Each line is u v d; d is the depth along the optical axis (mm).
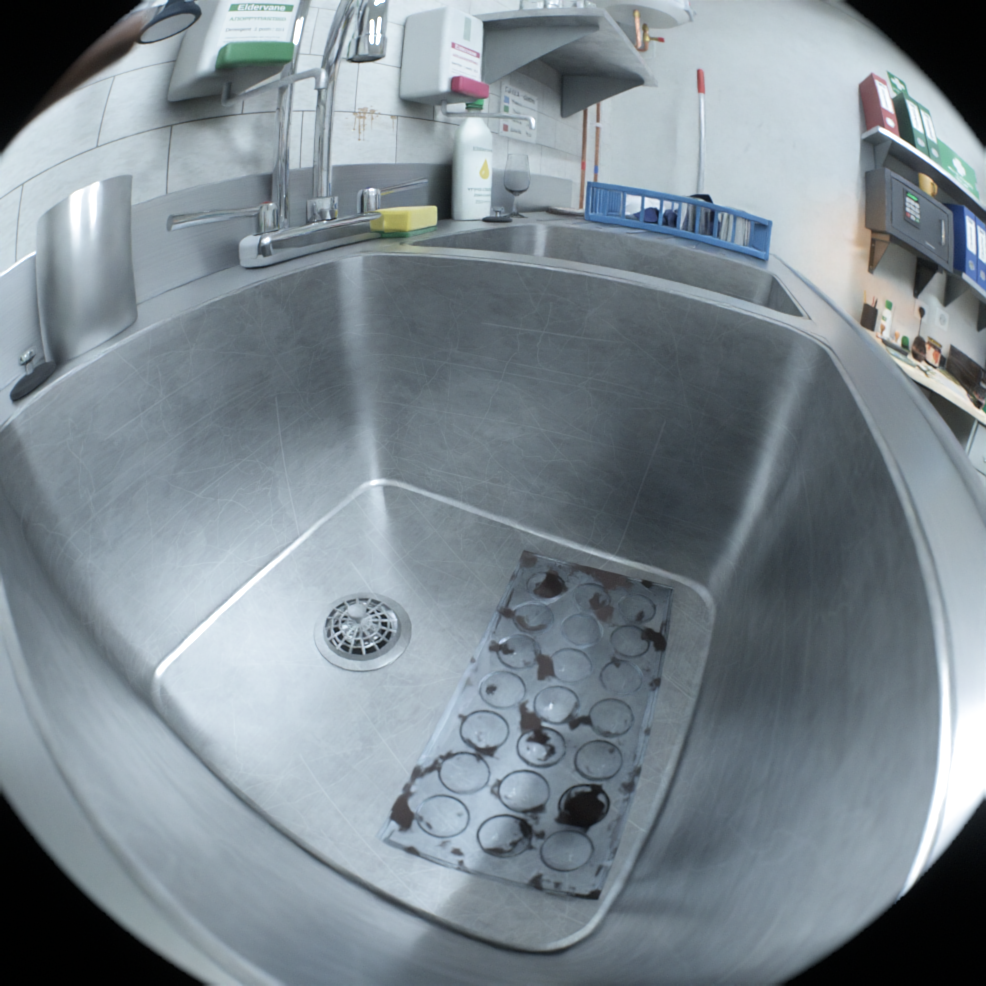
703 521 385
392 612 381
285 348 372
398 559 435
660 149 1415
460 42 469
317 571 414
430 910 173
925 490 112
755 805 118
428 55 469
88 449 218
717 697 258
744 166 1287
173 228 280
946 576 77
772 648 200
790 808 92
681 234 813
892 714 68
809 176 1156
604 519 432
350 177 523
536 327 376
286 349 374
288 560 423
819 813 73
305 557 428
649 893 144
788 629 188
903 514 106
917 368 969
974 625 59
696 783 201
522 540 463
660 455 378
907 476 119
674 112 1286
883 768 57
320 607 380
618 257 710
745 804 127
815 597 169
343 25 252
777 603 223
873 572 118
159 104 226
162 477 286
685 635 365
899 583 96
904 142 612
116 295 228
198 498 323
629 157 1494
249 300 320
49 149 120
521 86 813
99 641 217
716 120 1223
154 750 125
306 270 364
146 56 149
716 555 388
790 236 1349
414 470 514
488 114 548
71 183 185
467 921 167
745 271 619
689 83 1168
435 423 471
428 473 507
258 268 388
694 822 165
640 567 433
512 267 360
